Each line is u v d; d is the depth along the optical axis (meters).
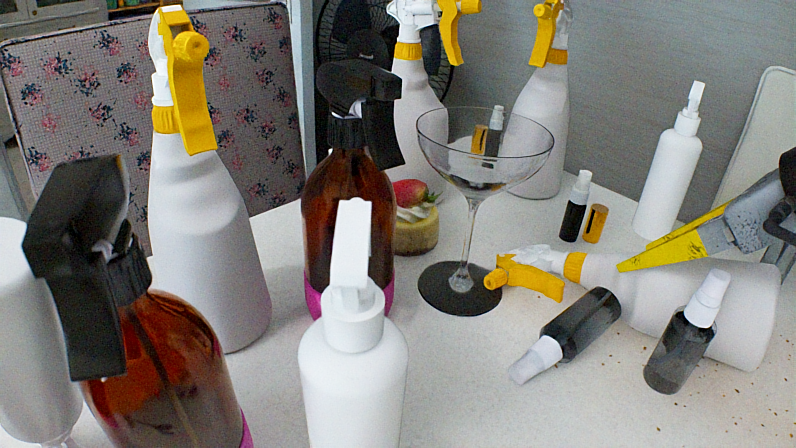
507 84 1.170
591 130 1.038
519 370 0.335
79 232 0.127
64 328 0.136
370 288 0.186
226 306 0.335
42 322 0.173
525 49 1.093
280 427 0.304
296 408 0.319
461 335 0.390
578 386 0.343
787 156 0.246
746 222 0.247
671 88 0.862
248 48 0.741
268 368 0.349
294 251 0.484
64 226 0.119
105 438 0.278
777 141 0.642
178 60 0.236
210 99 0.723
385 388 0.190
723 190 0.730
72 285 0.134
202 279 0.317
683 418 0.311
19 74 0.521
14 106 0.533
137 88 0.638
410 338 0.385
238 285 0.337
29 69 0.528
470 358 0.368
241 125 0.777
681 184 0.482
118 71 0.612
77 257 0.126
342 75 0.288
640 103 0.926
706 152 0.850
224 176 0.328
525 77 1.122
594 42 0.955
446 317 0.409
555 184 0.599
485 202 0.593
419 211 0.475
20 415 0.188
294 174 0.888
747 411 0.311
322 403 0.194
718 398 0.325
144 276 0.180
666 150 0.477
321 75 0.309
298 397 0.327
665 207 0.501
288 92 0.821
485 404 0.329
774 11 0.662
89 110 0.601
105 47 0.588
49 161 0.583
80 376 0.137
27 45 0.519
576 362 0.365
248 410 0.314
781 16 0.657
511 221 0.555
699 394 0.330
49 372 0.188
